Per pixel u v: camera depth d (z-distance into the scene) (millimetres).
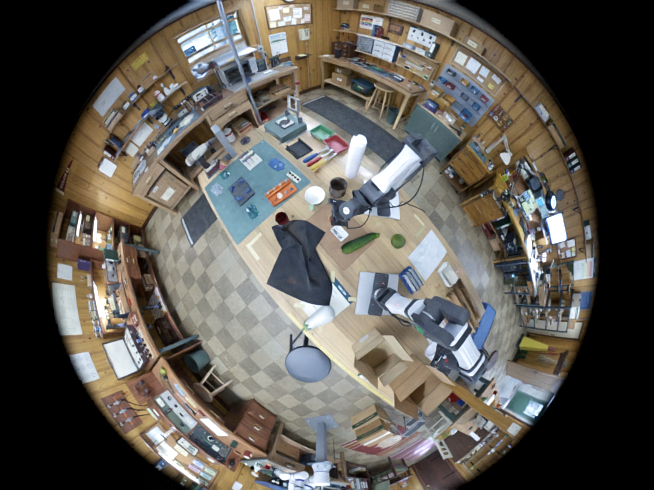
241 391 1312
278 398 1315
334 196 737
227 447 473
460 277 699
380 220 753
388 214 739
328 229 740
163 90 530
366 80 1723
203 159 685
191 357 1235
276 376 1382
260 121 853
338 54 1289
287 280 702
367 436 821
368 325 667
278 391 1338
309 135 852
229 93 1033
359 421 1114
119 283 727
